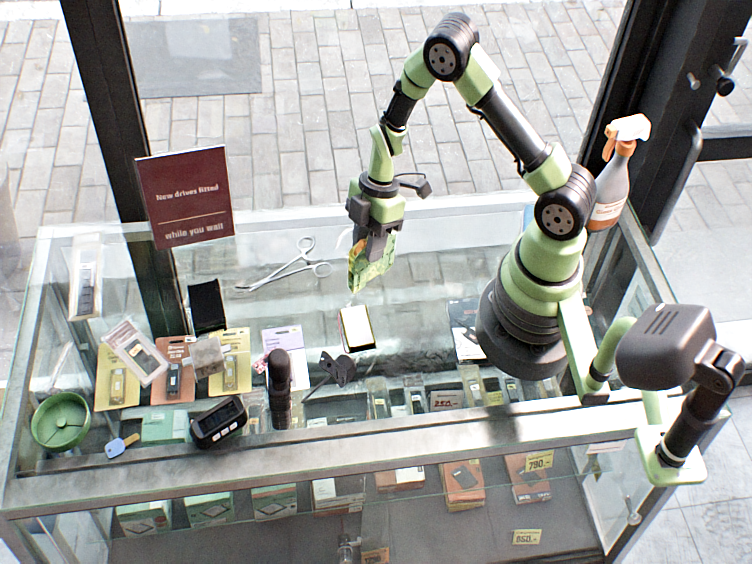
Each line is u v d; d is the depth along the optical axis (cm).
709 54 135.6
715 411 63.7
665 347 61.8
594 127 159.1
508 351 112.8
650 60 144.1
